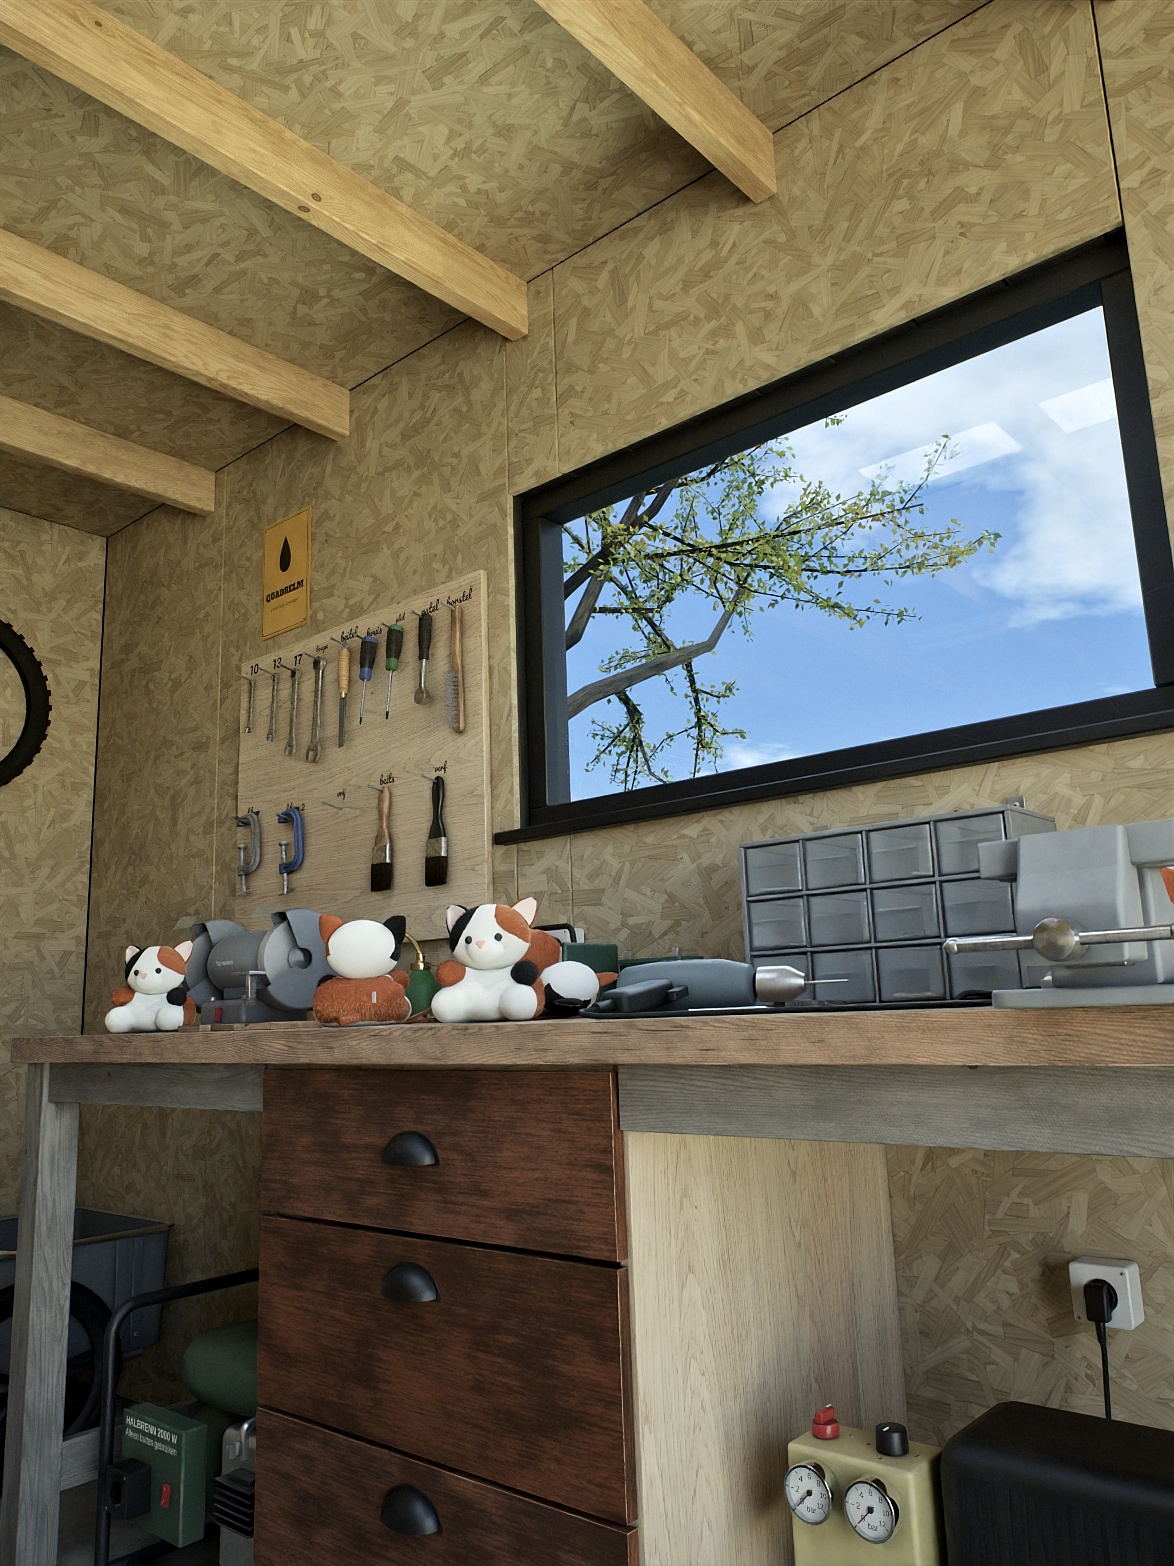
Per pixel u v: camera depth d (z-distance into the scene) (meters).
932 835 1.456
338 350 2.582
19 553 3.308
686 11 1.736
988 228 1.693
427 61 1.809
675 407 2.056
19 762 3.156
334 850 2.522
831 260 1.872
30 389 2.692
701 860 1.892
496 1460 1.242
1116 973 0.825
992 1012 0.918
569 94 1.885
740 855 1.642
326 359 2.615
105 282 2.293
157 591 3.267
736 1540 1.235
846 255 1.854
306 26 1.737
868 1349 1.498
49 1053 1.991
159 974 1.993
